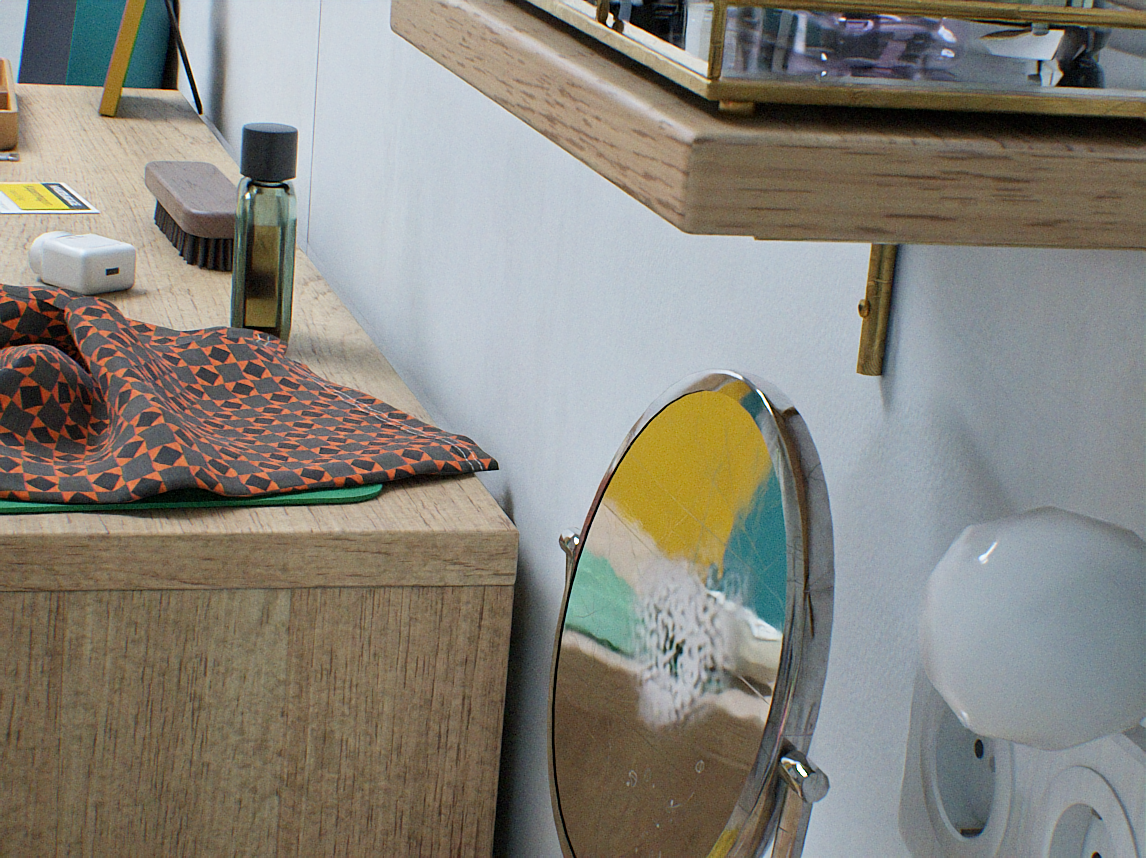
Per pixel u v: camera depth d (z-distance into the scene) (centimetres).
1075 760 62.6
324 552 108.6
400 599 110.4
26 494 107.8
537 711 114.1
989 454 69.5
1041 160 49.6
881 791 76.6
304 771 111.5
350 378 132.9
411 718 112.2
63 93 214.2
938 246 72.8
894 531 75.7
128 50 203.1
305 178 171.2
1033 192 49.8
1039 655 44.4
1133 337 61.9
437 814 113.9
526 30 60.5
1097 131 52.2
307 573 108.6
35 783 108.4
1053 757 63.8
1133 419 61.8
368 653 110.8
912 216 49.2
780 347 85.0
